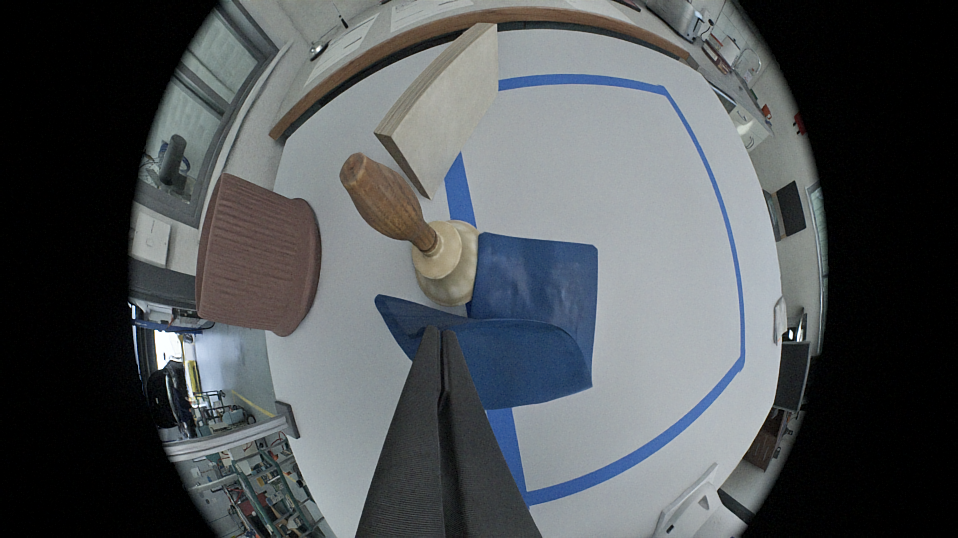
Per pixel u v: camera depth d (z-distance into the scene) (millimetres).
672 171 196
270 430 163
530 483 170
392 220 82
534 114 232
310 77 318
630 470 150
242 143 244
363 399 208
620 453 159
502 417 187
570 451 171
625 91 223
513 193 219
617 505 140
